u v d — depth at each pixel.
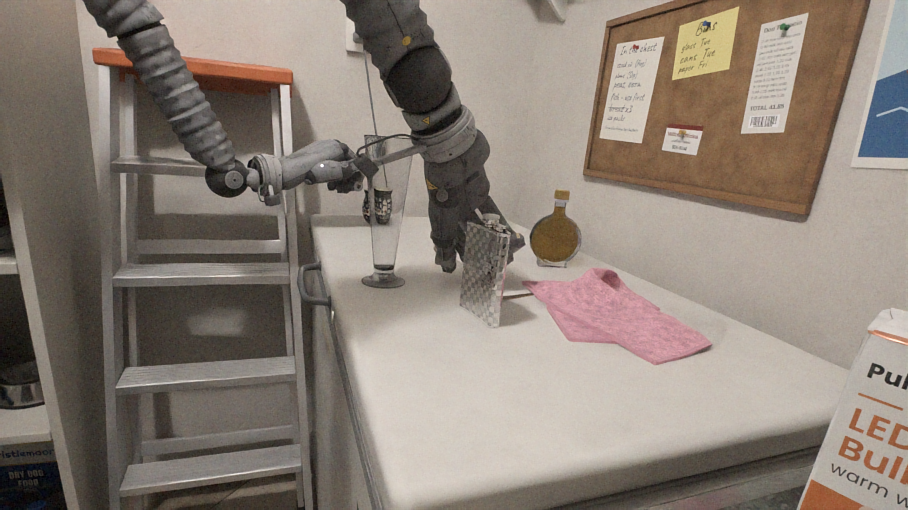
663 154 0.933
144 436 1.368
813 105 0.661
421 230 1.173
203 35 1.124
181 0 1.088
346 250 0.916
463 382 0.460
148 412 1.351
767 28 0.720
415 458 0.345
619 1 1.055
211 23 1.122
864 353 0.168
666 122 0.923
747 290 0.776
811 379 0.533
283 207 1.190
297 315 1.154
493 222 0.590
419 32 0.516
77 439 1.001
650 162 0.967
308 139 1.276
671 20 0.903
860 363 0.169
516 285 0.790
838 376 0.547
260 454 1.211
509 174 1.511
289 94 1.085
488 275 0.594
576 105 1.222
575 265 0.962
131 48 0.744
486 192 0.734
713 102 0.820
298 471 1.202
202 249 1.148
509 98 1.434
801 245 0.691
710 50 0.821
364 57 1.186
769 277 0.739
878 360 0.165
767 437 0.433
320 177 1.000
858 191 0.618
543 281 0.794
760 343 0.629
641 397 0.461
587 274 0.730
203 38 1.125
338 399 0.665
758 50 0.736
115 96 0.998
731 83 0.785
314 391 1.271
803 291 0.690
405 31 0.503
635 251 1.027
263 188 0.955
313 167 0.991
